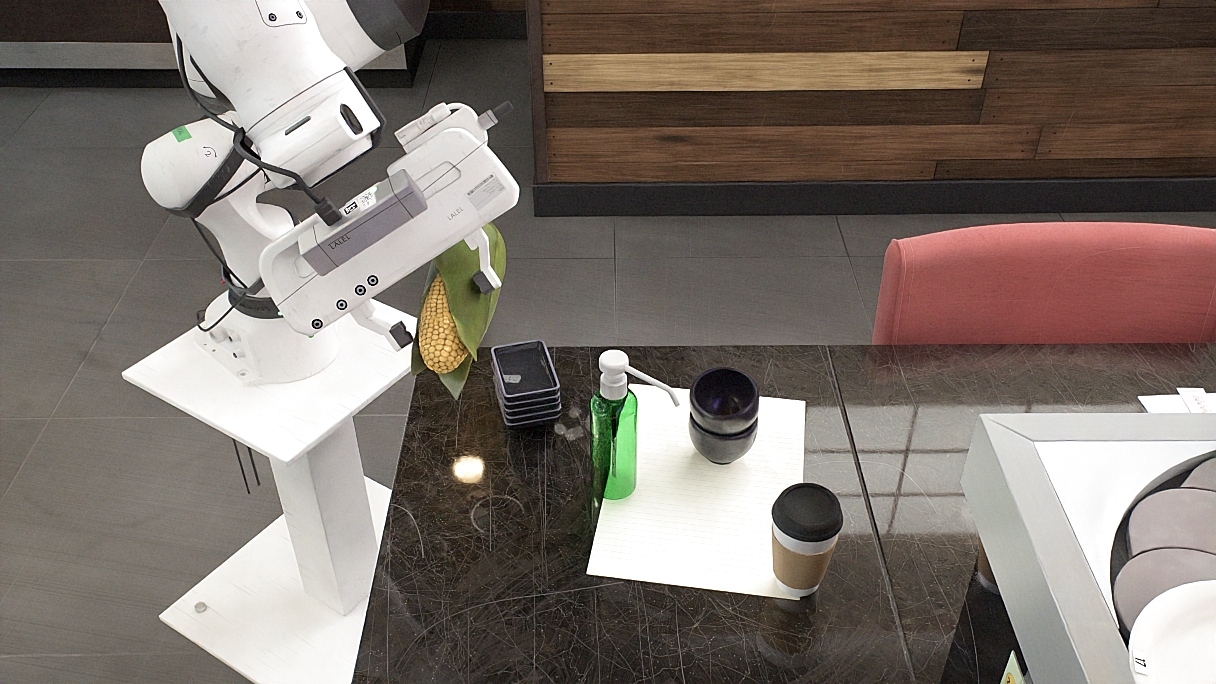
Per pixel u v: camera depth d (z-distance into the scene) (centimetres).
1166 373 134.5
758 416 128.3
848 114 284.4
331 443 173.8
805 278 277.6
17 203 306.2
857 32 270.5
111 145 332.7
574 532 114.4
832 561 111.3
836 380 133.7
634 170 293.3
